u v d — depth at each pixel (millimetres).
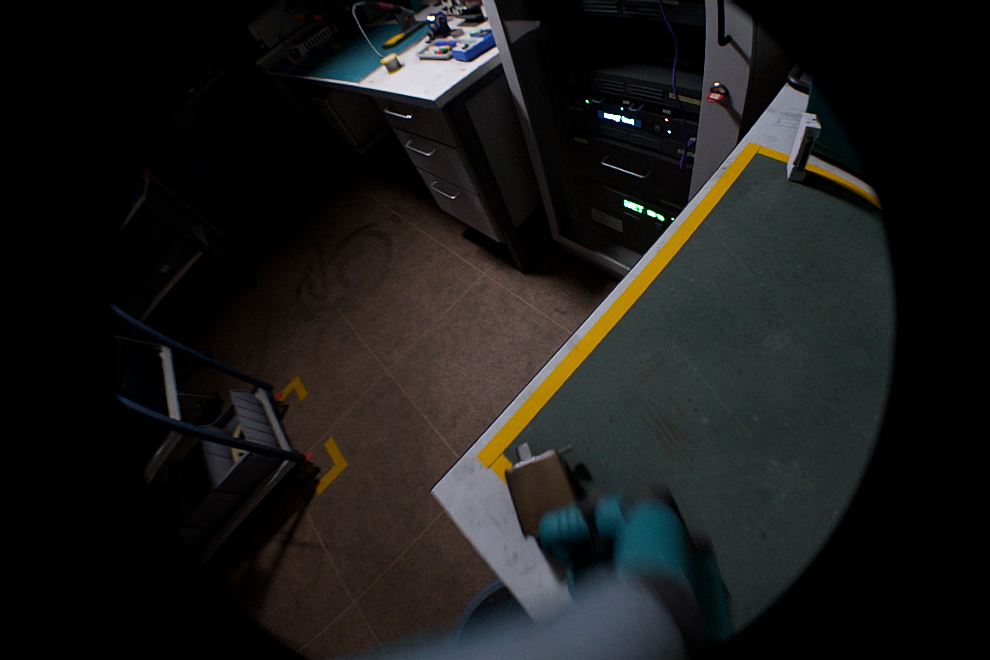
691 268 321
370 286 1730
